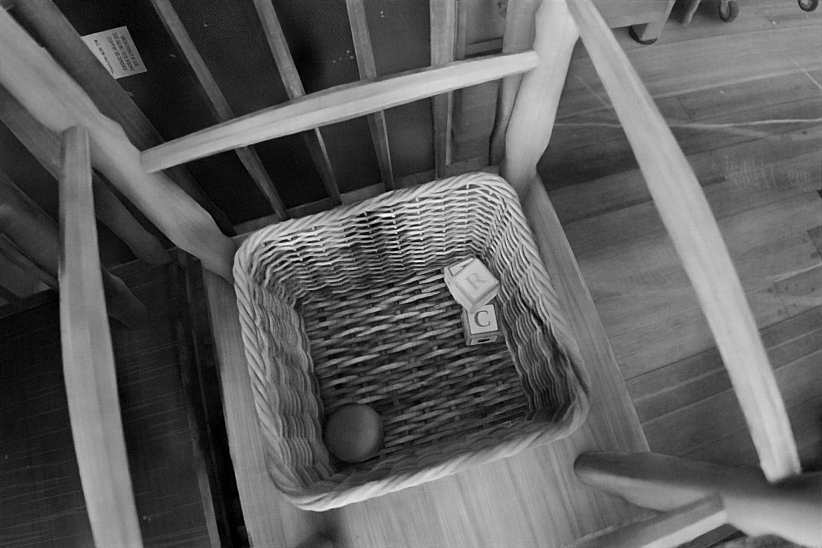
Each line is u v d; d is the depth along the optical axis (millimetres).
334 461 463
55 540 450
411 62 708
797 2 1345
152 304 535
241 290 379
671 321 1007
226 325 524
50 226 362
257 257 410
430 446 470
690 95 1206
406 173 987
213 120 693
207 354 1016
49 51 307
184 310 546
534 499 457
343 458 436
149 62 562
